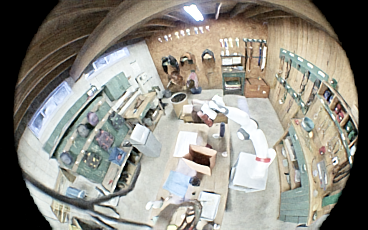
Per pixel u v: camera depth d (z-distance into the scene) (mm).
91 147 1303
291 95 1314
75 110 1023
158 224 105
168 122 2852
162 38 2461
